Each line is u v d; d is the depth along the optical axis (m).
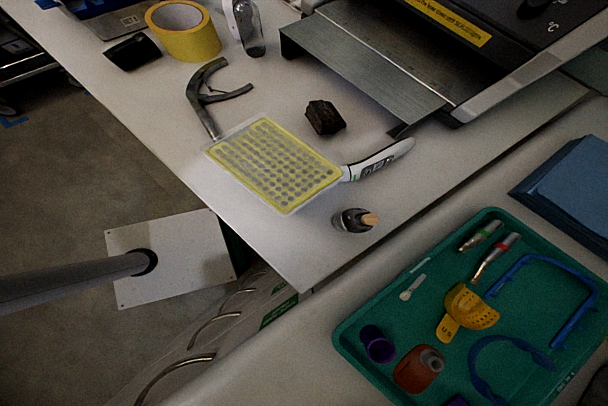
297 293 0.338
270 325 0.241
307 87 0.314
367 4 0.301
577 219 0.245
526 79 0.245
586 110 0.329
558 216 0.258
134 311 0.981
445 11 0.248
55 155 1.169
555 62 0.218
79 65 0.306
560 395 0.222
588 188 0.264
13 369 0.901
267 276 0.686
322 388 0.213
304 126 0.296
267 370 0.215
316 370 0.217
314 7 0.295
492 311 0.231
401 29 0.291
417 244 0.258
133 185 1.144
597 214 0.254
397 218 0.266
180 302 1.001
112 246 0.777
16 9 0.328
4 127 1.200
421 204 0.272
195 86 0.292
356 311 0.216
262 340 0.226
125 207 1.110
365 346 0.201
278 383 0.213
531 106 0.325
